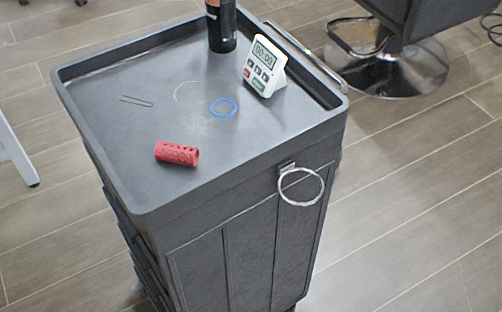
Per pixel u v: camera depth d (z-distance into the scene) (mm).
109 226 1614
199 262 830
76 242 1574
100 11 2448
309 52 889
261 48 800
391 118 1947
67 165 1787
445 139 1871
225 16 841
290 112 803
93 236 1589
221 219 774
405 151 1831
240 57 898
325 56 2185
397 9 1634
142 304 1436
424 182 1734
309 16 2418
